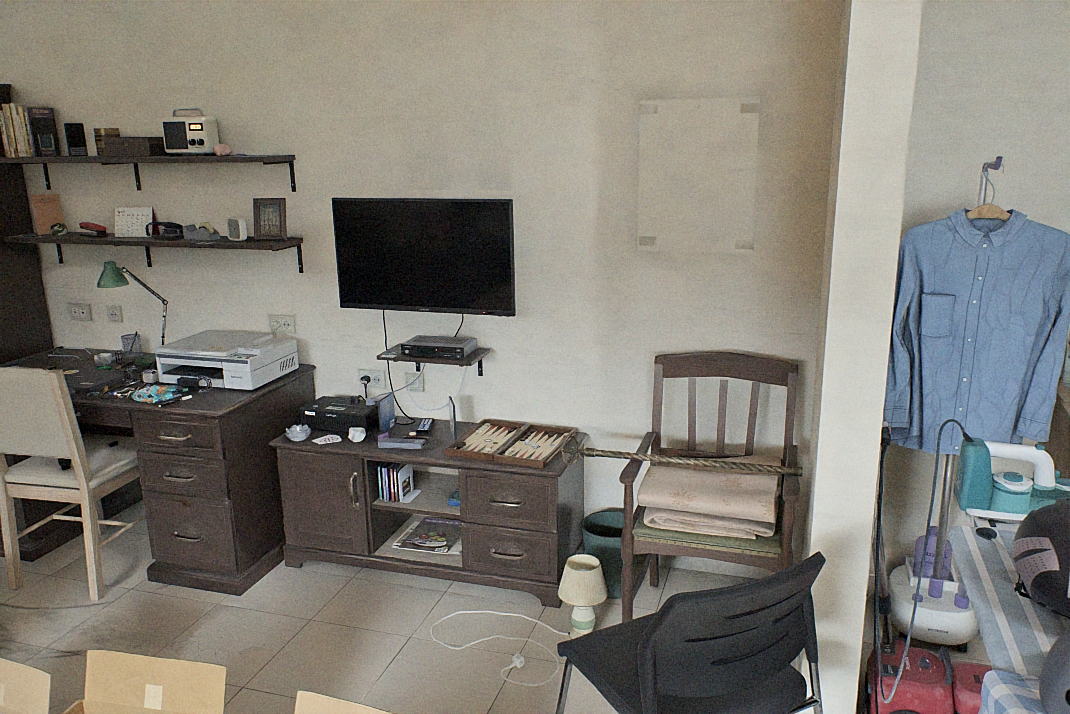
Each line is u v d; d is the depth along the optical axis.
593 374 3.350
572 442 3.299
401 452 3.229
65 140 3.818
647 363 3.272
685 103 2.988
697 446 3.297
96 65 3.669
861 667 2.804
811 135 2.893
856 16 1.969
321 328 3.670
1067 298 2.431
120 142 3.511
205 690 2.151
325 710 2.052
